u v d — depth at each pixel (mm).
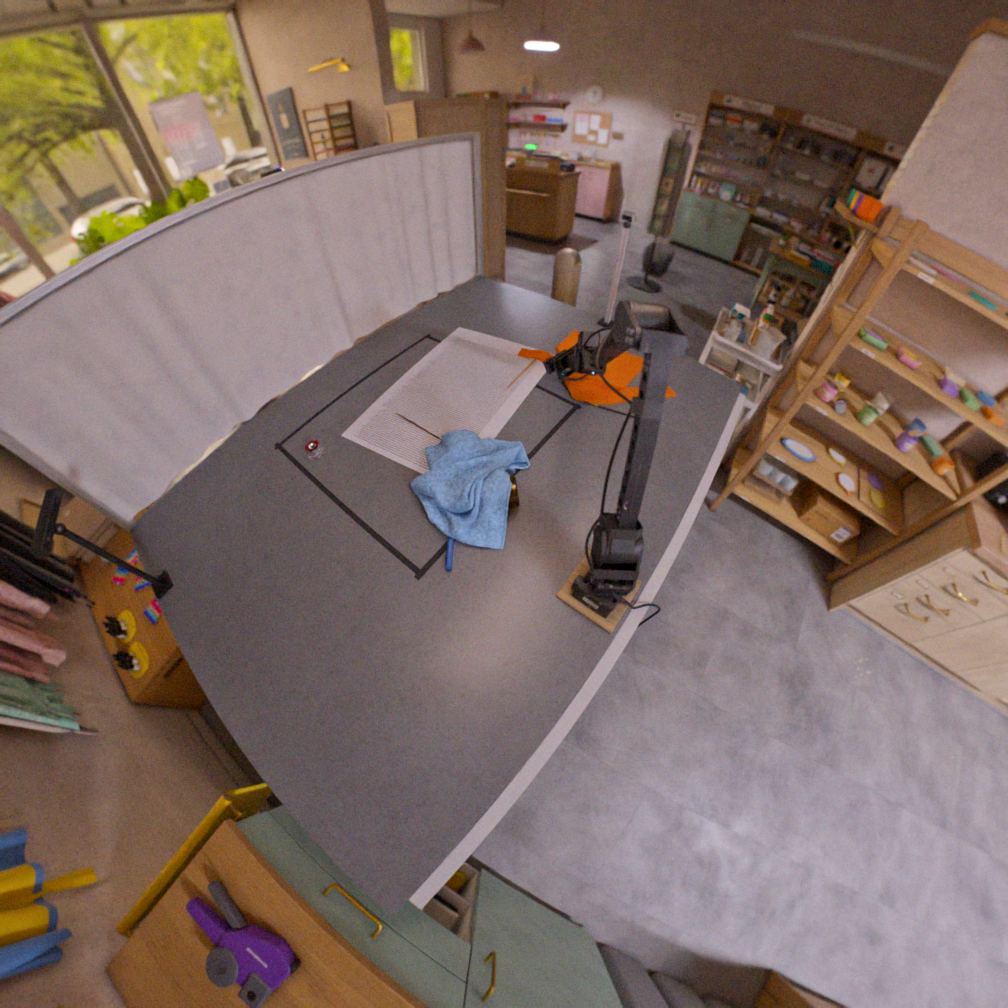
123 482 786
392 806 539
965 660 1061
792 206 3160
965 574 880
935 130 491
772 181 3089
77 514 1258
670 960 795
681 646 1505
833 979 648
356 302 1180
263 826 543
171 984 286
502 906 786
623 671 1459
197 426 942
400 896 447
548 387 1119
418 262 1288
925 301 813
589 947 739
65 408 567
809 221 3156
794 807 1064
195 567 785
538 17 2800
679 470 947
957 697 1185
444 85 4083
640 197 4278
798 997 574
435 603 758
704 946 809
